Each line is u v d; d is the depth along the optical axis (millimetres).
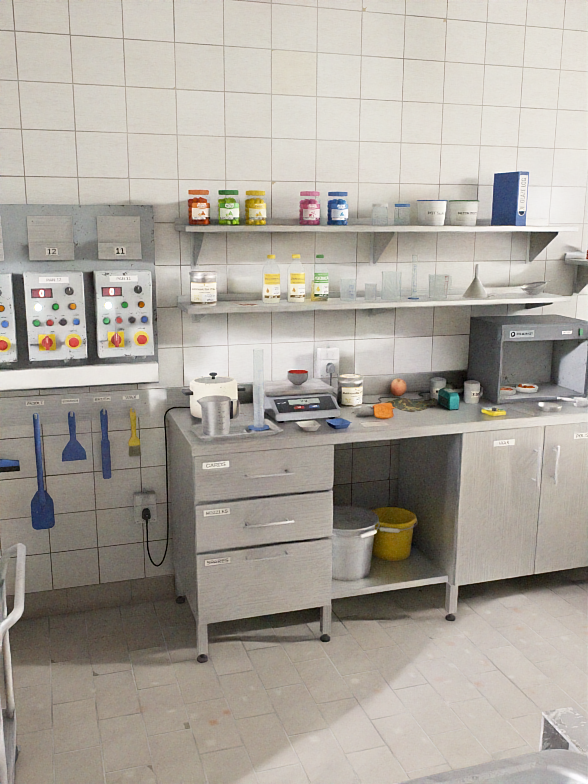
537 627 3377
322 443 3027
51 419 3281
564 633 3329
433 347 3763
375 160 3476
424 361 3764
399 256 3609
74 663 3088
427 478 3544
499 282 3797
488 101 3580
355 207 3494
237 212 3160
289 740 2642
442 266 3686
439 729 2700
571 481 3440
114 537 3479
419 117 3496
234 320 3435
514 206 3477
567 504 3460
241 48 3202
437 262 3674
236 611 3074
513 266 3802
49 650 3183
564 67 3660
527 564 3463
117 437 3387
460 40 3478
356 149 3439
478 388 3535
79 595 3486
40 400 3251
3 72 2958
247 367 3499
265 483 2996
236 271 3392
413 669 3058
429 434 3163
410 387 3753
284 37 3245
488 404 3522
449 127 3549
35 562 3394
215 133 3242
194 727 2704
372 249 3556
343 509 3496
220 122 3239
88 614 3469
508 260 3788
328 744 2620
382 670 3050
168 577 3598
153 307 3286
